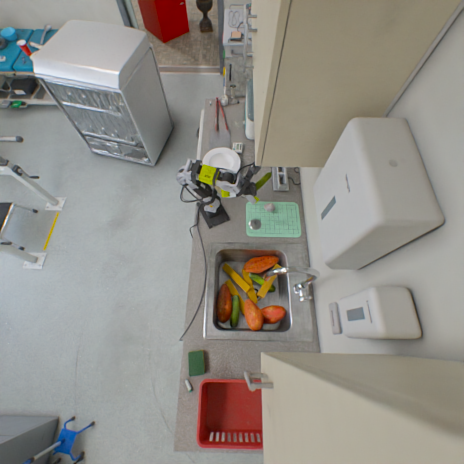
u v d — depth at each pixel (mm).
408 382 185
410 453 103
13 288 2066
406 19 445
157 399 1745
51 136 2774
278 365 379
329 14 440
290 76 545
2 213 2102
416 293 526
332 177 666
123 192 2465
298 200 1383
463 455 80
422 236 512
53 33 2609
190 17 3799
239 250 1272
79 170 2577
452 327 439
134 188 2486
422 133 518
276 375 393
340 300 684
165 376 1803
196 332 1097
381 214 464
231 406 980
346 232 579
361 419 141
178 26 3482
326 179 708
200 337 1088
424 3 423
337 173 635
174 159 2641
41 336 1913
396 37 471
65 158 2643
